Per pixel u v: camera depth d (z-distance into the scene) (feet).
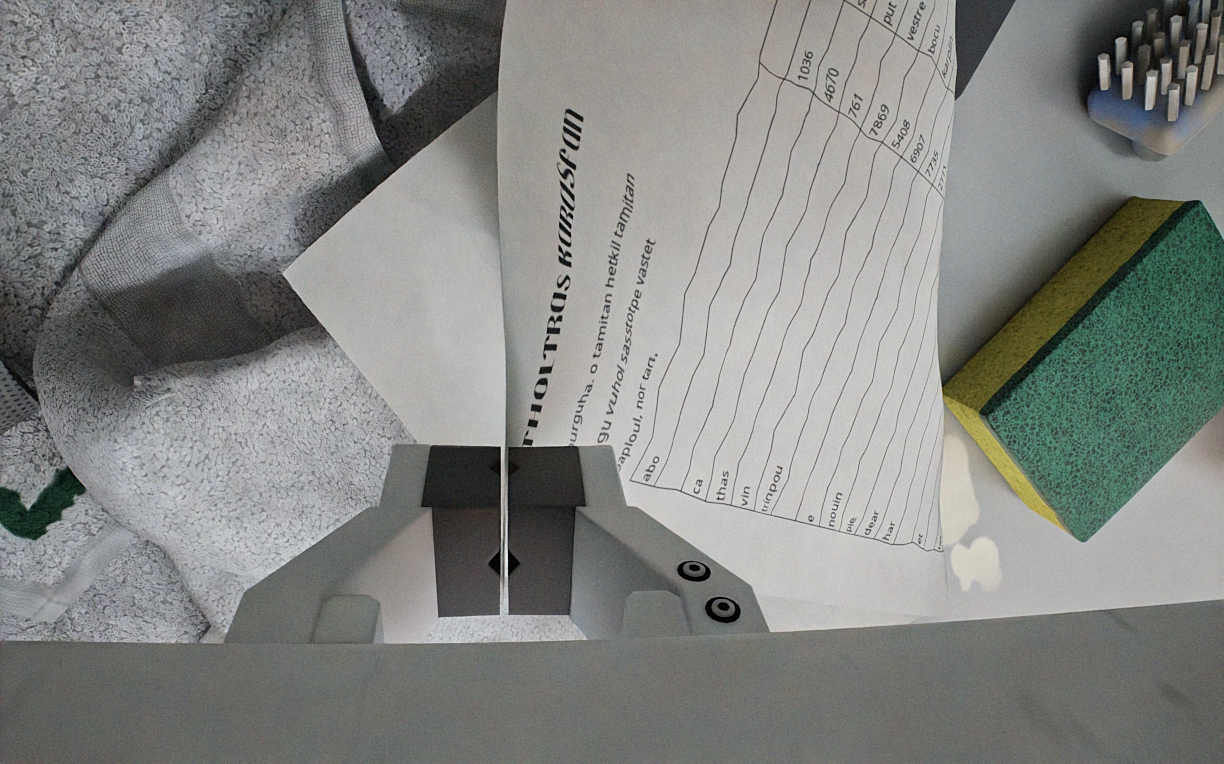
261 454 0.594
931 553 0.711
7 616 0.681
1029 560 0.976
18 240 0.581
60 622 0.708
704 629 0.245
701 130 0.482
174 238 0.598
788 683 0.193
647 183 0.460
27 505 0.608
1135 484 0.827
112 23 0.567
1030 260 0.839
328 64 0.565
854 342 0.593
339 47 0.563
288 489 0.608
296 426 0.623
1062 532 0.971
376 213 0.599
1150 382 0.792
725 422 0.541
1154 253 0.750
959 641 0.213
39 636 0.700
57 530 0.630
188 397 0.546
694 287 0.497
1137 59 0.740
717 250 0.504
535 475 0.326
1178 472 0.976
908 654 0.206
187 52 0.596
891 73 0.547
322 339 0.631
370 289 0.618
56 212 0.589
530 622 0.824
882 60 0.541
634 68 0.452
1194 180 0.842
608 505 0.310
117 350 0.614
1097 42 0.771
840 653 0.206
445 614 0.327
